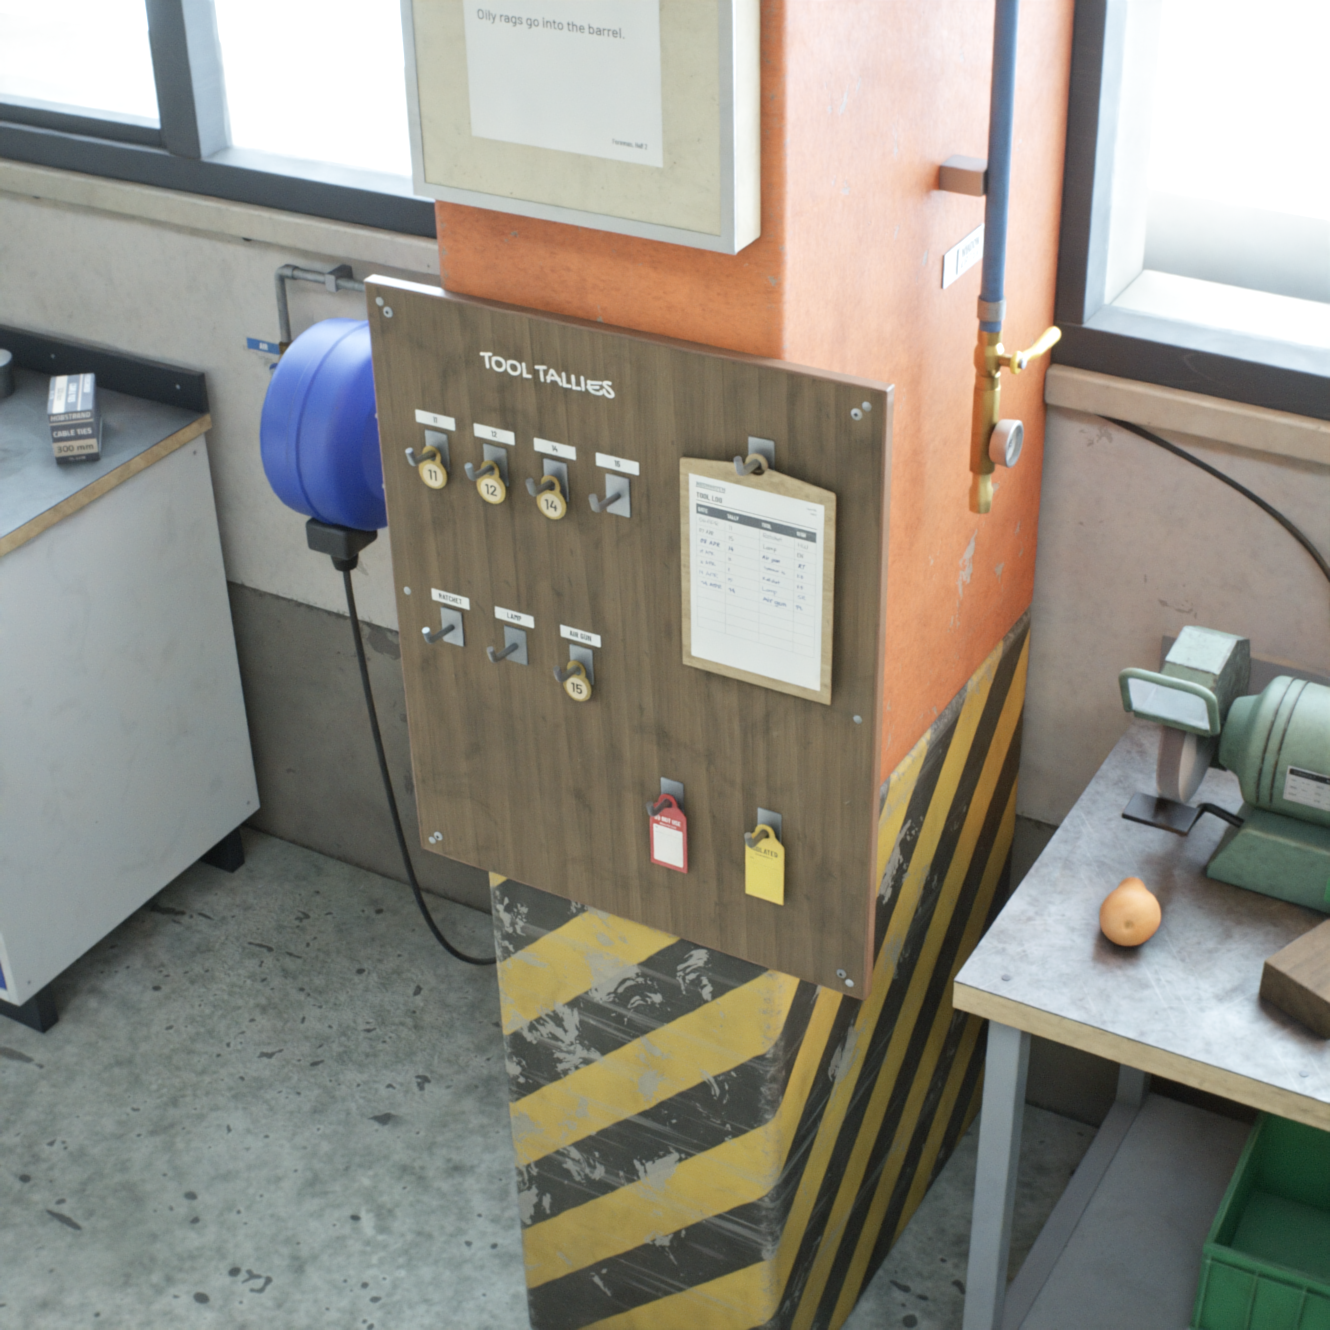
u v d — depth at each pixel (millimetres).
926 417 2438
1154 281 3016
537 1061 2757
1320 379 2608
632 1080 2681
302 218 3283
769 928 2405
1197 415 2691
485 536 2334
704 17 1862
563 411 2196
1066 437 2841
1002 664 2925
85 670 3470
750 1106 2595
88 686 3486
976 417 2421
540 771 2467
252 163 3327
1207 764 2594
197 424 3549
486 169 2058
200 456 3592
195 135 3334
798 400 2047
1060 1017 2334
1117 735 3028
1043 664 3033
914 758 2701
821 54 1970
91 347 3630
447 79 2030
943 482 2540
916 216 2266
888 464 2041
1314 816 2432
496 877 2623
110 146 3430
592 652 2337
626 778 2404
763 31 1897
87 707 3497
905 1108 3056
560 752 2436
